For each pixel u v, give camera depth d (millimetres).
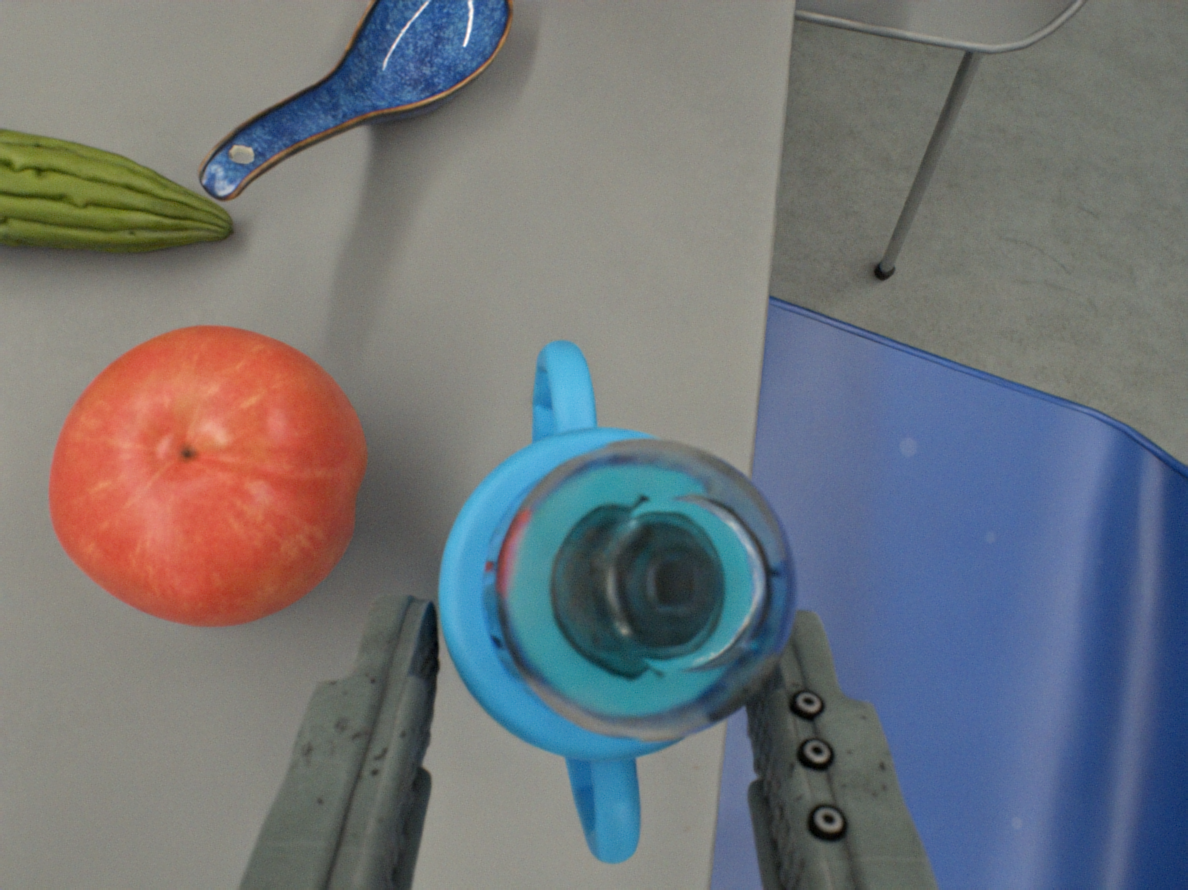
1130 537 629
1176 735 585
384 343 301
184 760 266
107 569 215
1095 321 1218
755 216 335
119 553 211
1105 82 1303
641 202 328
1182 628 600
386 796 122
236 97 309
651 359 317
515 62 330
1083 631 627
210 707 270
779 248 1152
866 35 1241
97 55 303
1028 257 1218
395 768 126
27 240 270
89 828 258
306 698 276
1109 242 1248
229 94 308
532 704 153
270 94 311
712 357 322
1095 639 624
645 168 331
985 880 582
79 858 256
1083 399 1191
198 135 304
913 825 121
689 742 294
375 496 291
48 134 295
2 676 262
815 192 1178
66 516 214
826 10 668
